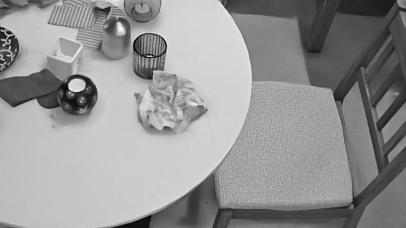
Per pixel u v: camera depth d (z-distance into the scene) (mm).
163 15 1621
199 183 1335
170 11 1632
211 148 1390
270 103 1875
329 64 2616
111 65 1502
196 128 1418
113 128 1394
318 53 2647
